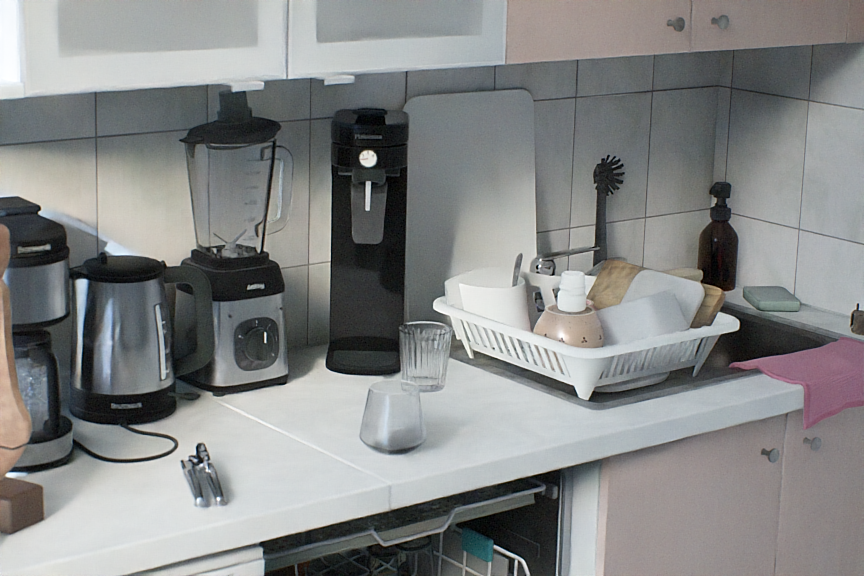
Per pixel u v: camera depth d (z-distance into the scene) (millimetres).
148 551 2278
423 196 3224
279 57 2573
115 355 2677
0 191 2744
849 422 3133
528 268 3383
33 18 2332
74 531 2294
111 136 2842
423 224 3230
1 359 2263
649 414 2835
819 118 3458
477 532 2959
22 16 2327
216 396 2861
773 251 3590
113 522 2328
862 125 3380
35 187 2778
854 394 3078
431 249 3252
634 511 2843
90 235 2853
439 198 3250
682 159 3630
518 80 3327
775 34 3190
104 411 2695
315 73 2615
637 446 2788
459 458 2608
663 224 3634
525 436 2713
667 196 3625
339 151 2927
